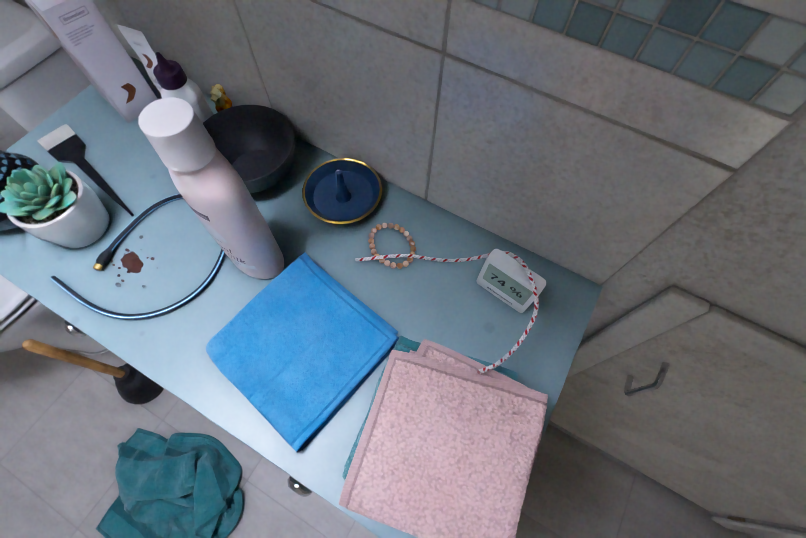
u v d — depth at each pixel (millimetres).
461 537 340
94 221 496
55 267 504
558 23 288
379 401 389
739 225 351
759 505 855
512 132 387
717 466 804
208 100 627
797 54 236
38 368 1215
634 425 857
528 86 342
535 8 289
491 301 495
